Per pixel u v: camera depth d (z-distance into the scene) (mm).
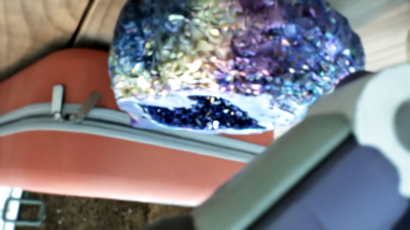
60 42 215
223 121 167
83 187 187
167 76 114
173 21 110
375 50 180
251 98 116
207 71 110
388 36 165
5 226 4925
